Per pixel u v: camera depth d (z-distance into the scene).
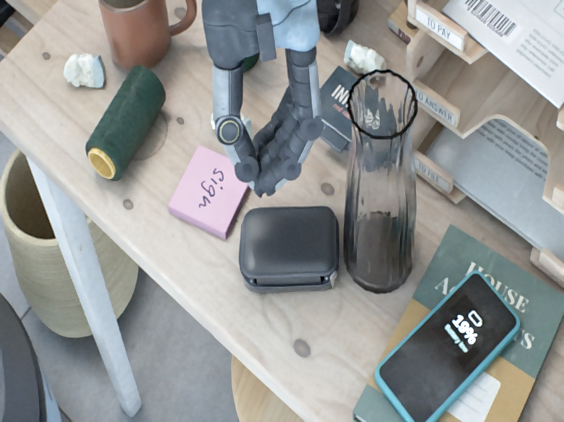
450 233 1.048
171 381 1.844
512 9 0.945
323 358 1.008
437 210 1.082
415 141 1.093
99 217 1.113
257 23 0.872
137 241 1.090
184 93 1.185
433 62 1.040
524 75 0.905
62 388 1.851
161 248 1.084
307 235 1.046
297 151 0.961
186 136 1.154
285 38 0.901
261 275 1.031
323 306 1.036
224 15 0.905
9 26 2.313
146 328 1.900
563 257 1.024
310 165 1.122
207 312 1.042
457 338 0.977
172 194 1.117
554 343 0.996
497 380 0.964
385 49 1.196
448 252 1.037
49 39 1.246
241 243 1.055
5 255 2.002
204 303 1.048
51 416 1.649
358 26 1.217
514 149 1.094
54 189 1.332
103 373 1.860
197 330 1.891
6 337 1.582
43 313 1.810
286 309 1.038
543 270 1.029
